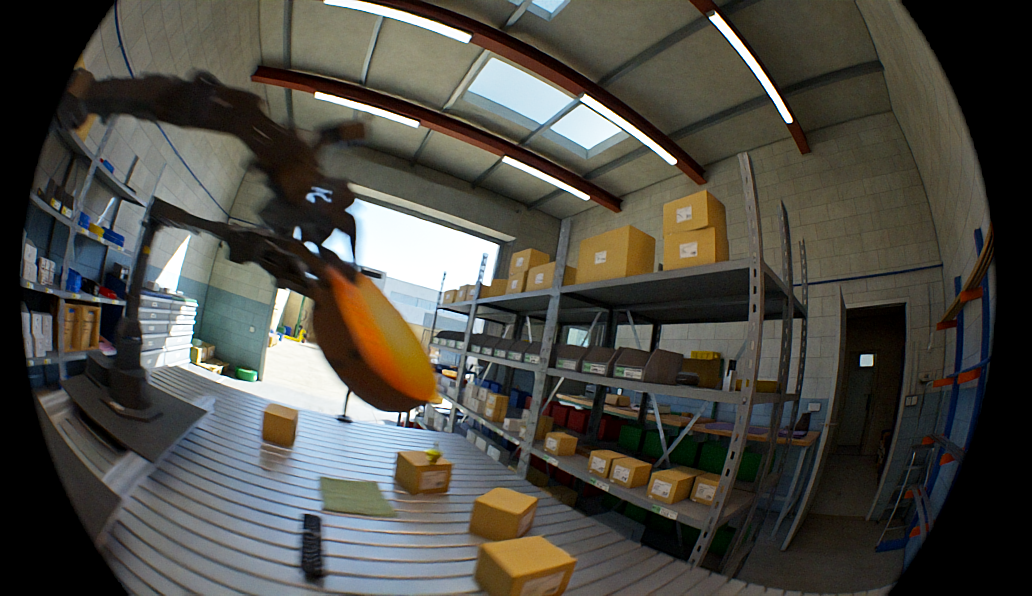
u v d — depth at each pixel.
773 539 1.393
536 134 4.197
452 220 5.684
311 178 0.271
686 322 1.768
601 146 4.430
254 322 4.170
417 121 3.900
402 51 2.998
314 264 0.338
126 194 1.048
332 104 4.011
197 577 0.109
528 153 4.669
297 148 0.226
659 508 0.800
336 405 4.412
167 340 1.901
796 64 1.681
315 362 7.858
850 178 1.919
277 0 1.838
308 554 0.295
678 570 0.400
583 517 0.696
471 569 0.413
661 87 2.899
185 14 0.732
